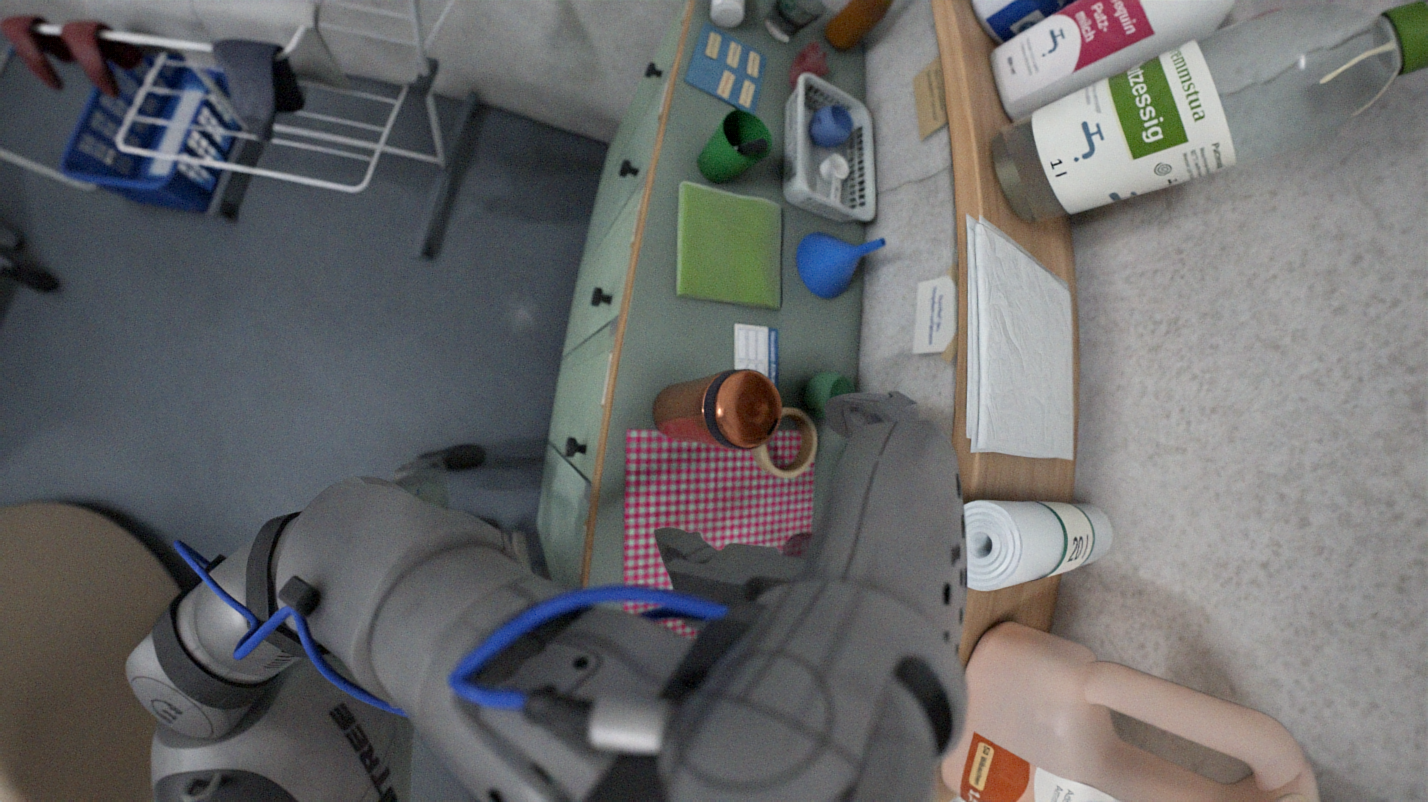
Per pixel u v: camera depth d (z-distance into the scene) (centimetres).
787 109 63.3
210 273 84.6
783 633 7.4
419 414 112.4
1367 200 9.5
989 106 27.2
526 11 85.0
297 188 96.4
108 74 24.5
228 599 12.0
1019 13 26.1
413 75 106.1
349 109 102.5
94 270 66.0
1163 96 14.8
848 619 7.4
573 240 134.7
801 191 58.5
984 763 18.4
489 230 123.0
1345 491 10.7
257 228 91.1
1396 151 7.5
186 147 65.9
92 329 66.1
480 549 12.2
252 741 14.5
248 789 13.1
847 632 7.1
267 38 33.8
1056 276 28.1
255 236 90.9
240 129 85.7
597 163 139.0
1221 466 18.9
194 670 11.7
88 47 20.2
